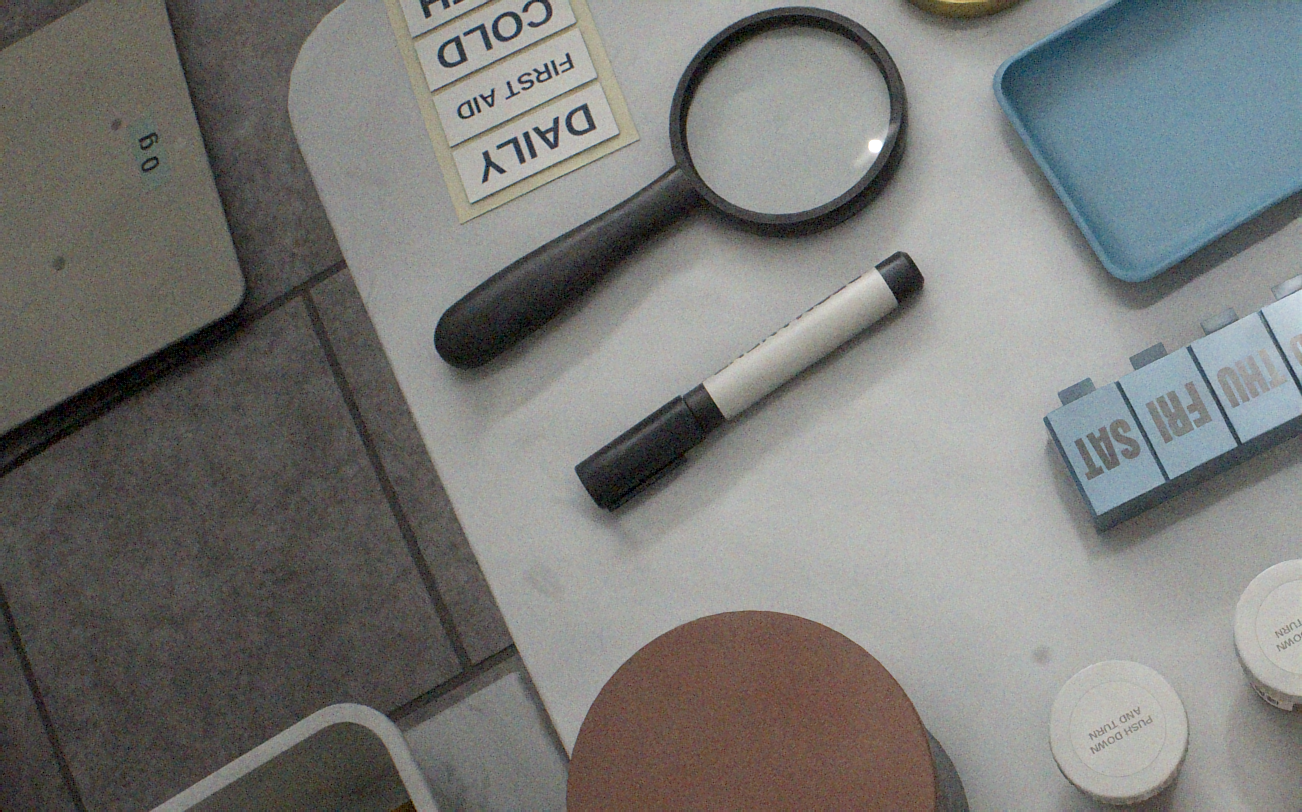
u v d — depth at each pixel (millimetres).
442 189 815
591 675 774
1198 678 775
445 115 820
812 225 800
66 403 1564
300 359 1571
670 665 652
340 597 1532
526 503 788
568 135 818
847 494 789
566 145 817
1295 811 765
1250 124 816
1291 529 786
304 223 1595
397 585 1534
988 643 777
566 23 828
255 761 1150
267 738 1509
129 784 1500
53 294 1557
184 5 1637
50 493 1548
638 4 831
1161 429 767
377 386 1566
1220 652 777
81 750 1505
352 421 1562
